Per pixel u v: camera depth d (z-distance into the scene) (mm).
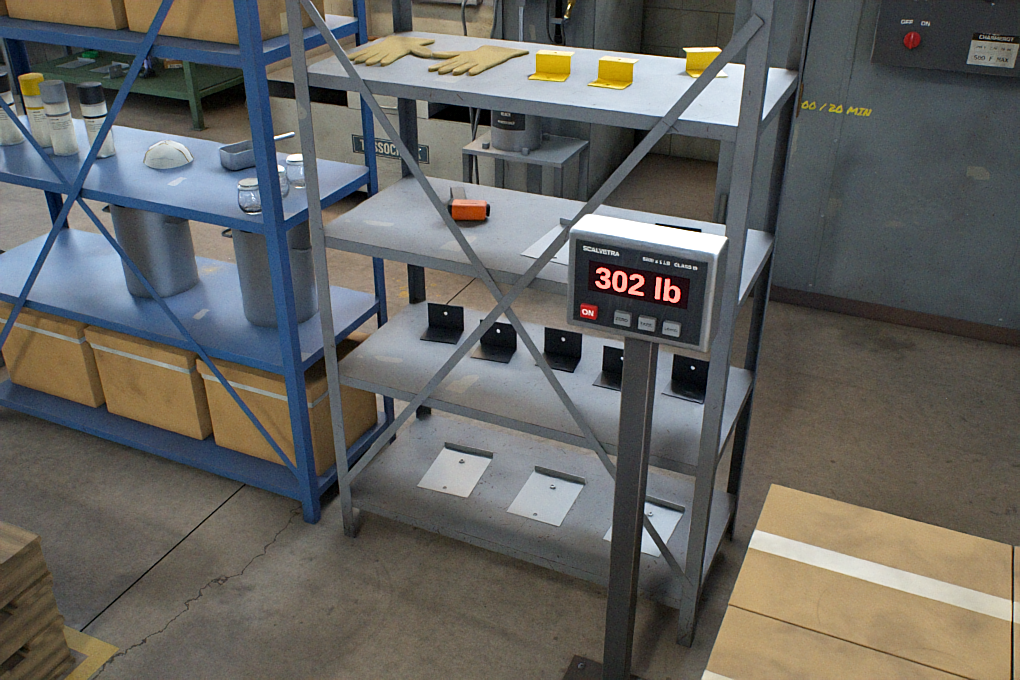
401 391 2374
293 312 2437
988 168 3402
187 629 2408
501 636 2389
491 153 3914
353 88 2032
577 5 3813
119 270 3014
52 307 2807
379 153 4581
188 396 2870
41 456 3036
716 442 2051
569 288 1626
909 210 3581
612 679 2057
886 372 3480
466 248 2092
